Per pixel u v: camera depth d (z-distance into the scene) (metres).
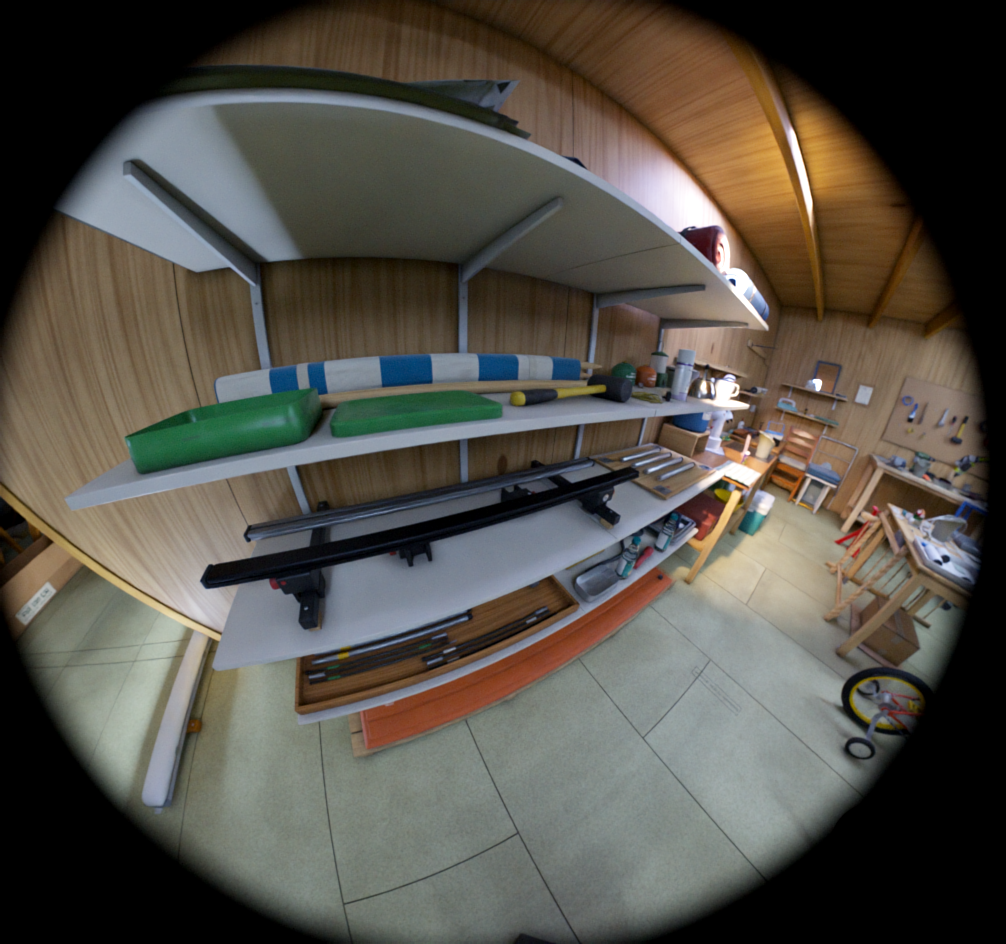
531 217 0.348
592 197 0.273
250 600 0.423
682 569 1.487
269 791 0.423
